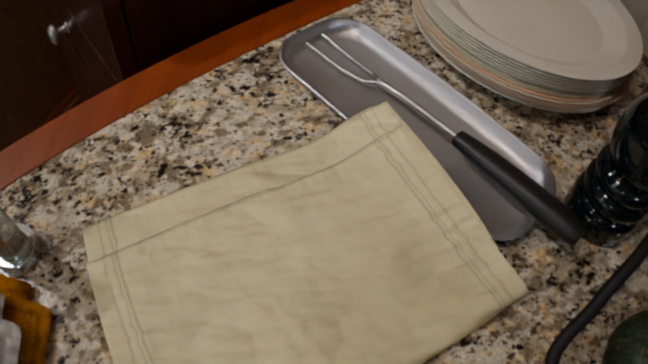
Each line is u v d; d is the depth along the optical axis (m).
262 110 0.363
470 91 0.389
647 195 0.267
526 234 0.314
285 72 0.388
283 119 0.359
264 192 0.317
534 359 0.264
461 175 0.336
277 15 0.431
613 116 0.388
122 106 0.359
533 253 0.306
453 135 0.333
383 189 0.319
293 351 0.258
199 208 0.310
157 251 0.288
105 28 0.400
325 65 0.392
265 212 0.308
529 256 0.305
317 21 0.429
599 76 0.337
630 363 0.224
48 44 1.272
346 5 0.446
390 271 0.290
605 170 0.280
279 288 0.279
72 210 0.305
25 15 1.134
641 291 0.291
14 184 0.313
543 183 0.331
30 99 1.279
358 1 0.452
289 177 0.327
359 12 0.441
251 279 0.282
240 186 0.321
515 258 0.303
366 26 0.407
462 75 0.400
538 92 0.351
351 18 0.435
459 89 0.389
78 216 0.303
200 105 0.363
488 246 0.292
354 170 0.328
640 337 0.228
